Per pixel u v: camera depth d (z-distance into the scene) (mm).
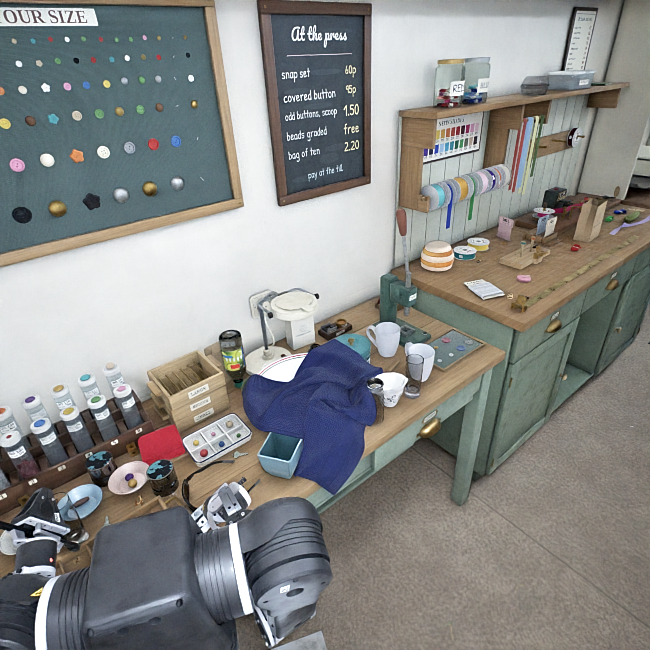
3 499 1009
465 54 1671
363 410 1144
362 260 1750
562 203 2322
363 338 1441
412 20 1454
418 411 1256
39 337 1104
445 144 1769
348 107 1416
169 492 1045
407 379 1252
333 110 1384
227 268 1373
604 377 2564
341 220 1597
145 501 1037
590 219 1986
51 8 873
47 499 754
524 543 1722
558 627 1465
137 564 450
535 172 2319
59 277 1081
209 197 1236
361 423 1161
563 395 2288
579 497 1887
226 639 485
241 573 471
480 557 1683
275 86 1224
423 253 1839
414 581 1618
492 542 1732
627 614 1487
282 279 1529
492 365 1458
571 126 2373
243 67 1166
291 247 1500
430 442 2198
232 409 1301
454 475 1830
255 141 1269
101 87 977
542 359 1769
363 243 1716
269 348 1464
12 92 885
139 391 1343
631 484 1929
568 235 2111
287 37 1201
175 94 1078
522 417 1894
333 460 1103
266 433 1210
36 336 1099
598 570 1618
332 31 1278
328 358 1364
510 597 1554
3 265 978
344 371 1316
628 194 2647
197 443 1170
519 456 2094
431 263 1811
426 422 1334
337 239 1621
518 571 1630
